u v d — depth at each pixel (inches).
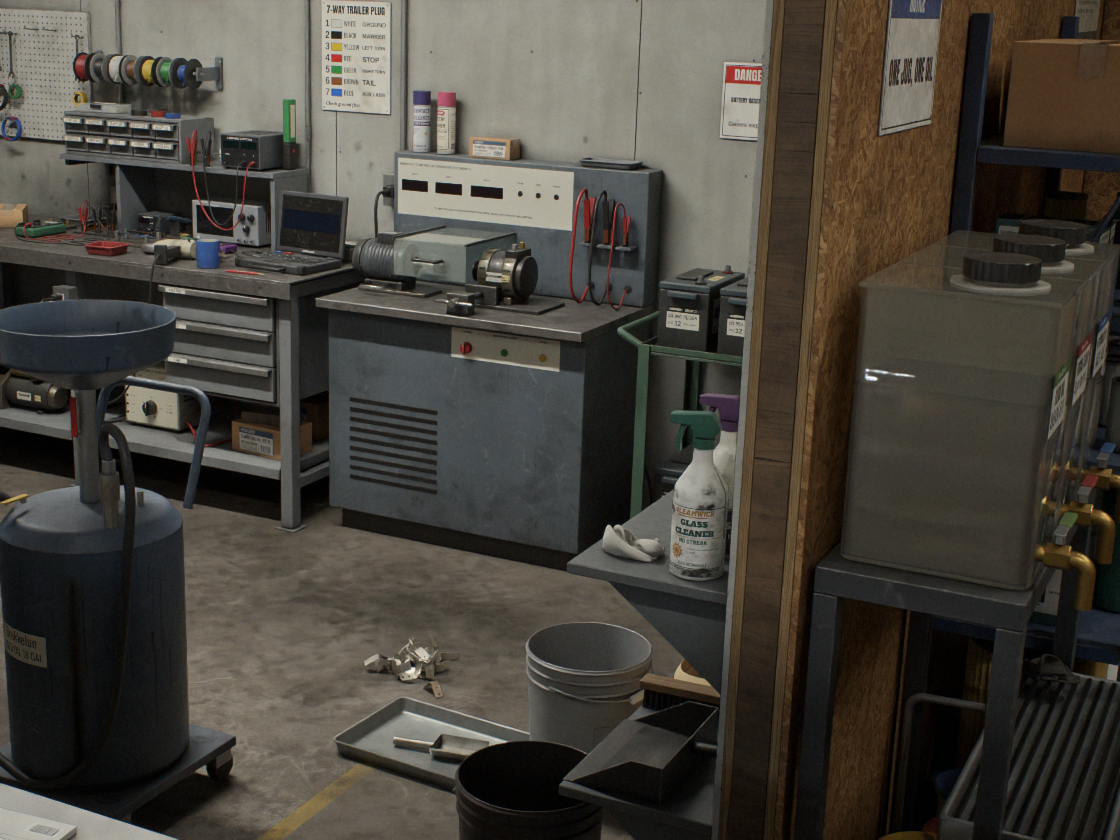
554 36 213.32
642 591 105.28
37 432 235.74
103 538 131.89
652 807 107.14
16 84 256.01
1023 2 136.52
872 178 98.87
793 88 90.46
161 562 135.53
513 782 128.29
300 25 230.67
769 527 97.17
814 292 92.63
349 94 229.26
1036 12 142.95
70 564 131.09
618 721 143.72
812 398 94.15
